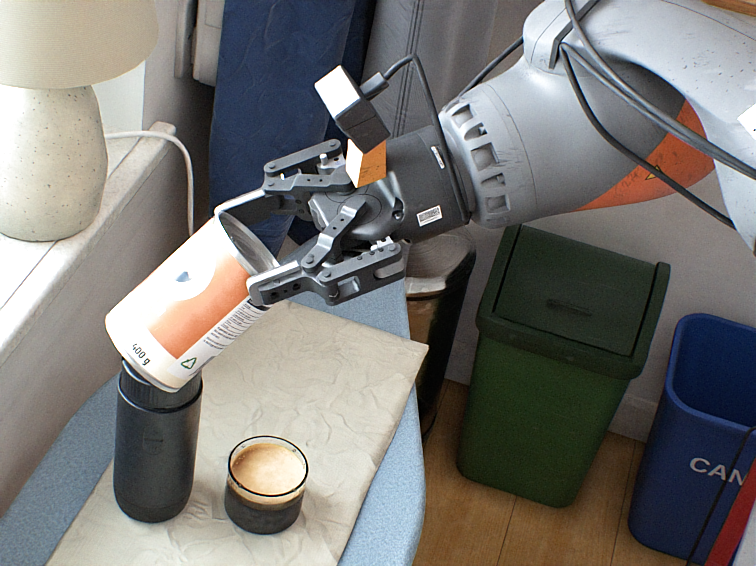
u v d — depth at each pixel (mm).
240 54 1367
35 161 1171
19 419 1284
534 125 937
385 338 1429
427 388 2459
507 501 2501
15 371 1237
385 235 939
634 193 976
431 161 943
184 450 1153
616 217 2403
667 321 2501
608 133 925
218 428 1299
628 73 922
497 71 2302
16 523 1184
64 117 1165
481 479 2515
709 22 888
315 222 976
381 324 1450
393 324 1453
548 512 2496
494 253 2525
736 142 851
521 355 2290
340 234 934
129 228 1429
